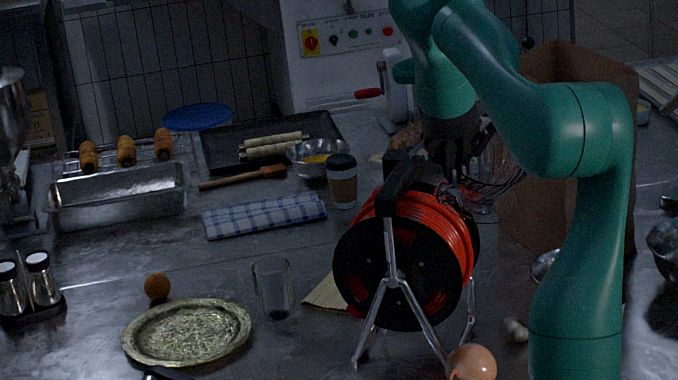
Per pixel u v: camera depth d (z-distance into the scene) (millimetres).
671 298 1915
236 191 2525
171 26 5047
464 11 1226
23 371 1922
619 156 1056
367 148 2671
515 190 2129
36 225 2424
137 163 2740
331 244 2243
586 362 1066
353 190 2364
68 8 4270
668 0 6500
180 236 2347
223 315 2023
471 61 1174
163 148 2645
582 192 1111
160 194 2398
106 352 1956
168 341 1969
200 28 5074
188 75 5149
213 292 2115
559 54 2155
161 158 2633
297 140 2672
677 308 1883
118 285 2178
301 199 2432
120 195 2550
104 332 2019
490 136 1534
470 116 1451
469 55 1180
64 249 2348
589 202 1095
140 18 5006
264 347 1921
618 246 1071
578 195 1118
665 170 2387
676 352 1764
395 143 2497
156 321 2025
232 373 1857
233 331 1970
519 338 1829
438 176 2484
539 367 1090
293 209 2341
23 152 2737
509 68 1108
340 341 1914
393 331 1925
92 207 2396
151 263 2249
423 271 1733
